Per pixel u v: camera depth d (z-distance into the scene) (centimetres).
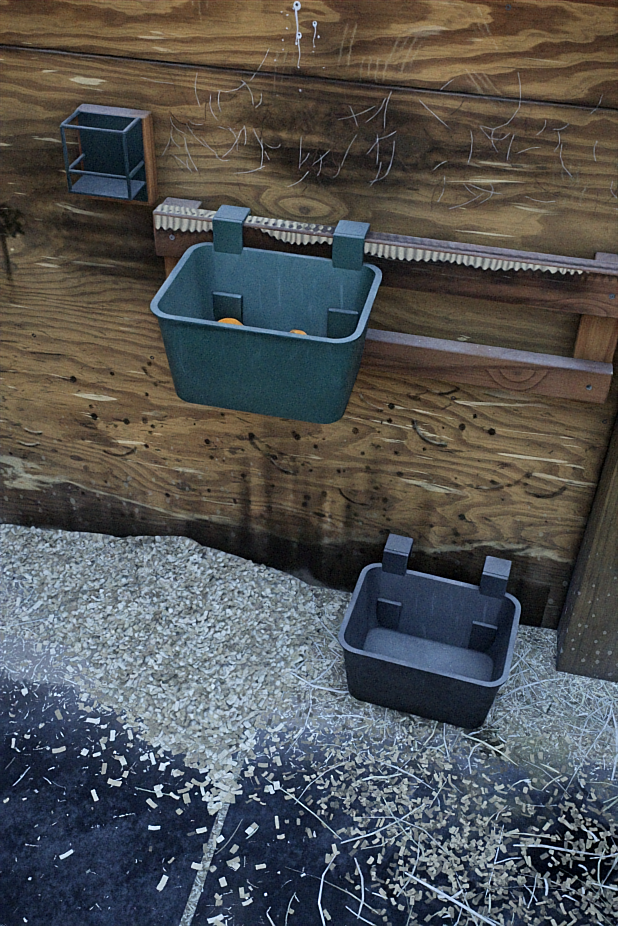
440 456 207.5
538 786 200.2
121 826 191.0
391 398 201.1
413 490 215.0
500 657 213.6
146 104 173.7
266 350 160.2
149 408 217.6
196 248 177.3
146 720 209.4
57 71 173.7
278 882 183.2
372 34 157.8
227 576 234.9
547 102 158.9
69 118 169.5
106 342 208.9
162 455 225.6
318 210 178.9
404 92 162.2
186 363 166.4
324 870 185.2
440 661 223.7
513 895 182.5
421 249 170.4
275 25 160.3
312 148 171.6
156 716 209.7
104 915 177.6
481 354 181.0
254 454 219.0
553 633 231.1
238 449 219.2
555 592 224.3
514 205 169.9
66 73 173.5
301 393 165.2
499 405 196.2
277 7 158.5
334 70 162.7
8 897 179.7
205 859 186.4
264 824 192.1
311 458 216.0
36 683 216.6
